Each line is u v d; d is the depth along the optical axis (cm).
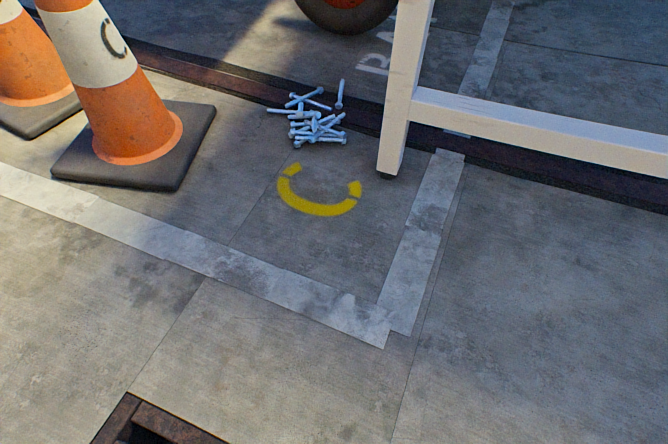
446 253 78.3
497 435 59.8
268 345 67.6
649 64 114.6
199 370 65.3
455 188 88.2
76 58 73.7
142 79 83.5
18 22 92.9
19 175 90.9
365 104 105.9
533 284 74.3
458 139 97.3
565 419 61.2
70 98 103.0
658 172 65.6
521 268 76.3
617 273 75.7
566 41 122.6
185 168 90.0
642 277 75.2
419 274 75.4
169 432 60.2
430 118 73.2
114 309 71.8
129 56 79.7
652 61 115.4
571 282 74.6
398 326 69.3
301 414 61.3
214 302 72.4
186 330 69.3
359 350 67.0
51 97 102.3
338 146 96.6
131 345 67.9
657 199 85.7
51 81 101.3
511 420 60.9
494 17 131.6
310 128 97.6
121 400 63.1
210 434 60.1
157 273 76.0
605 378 64.7
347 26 120.6
